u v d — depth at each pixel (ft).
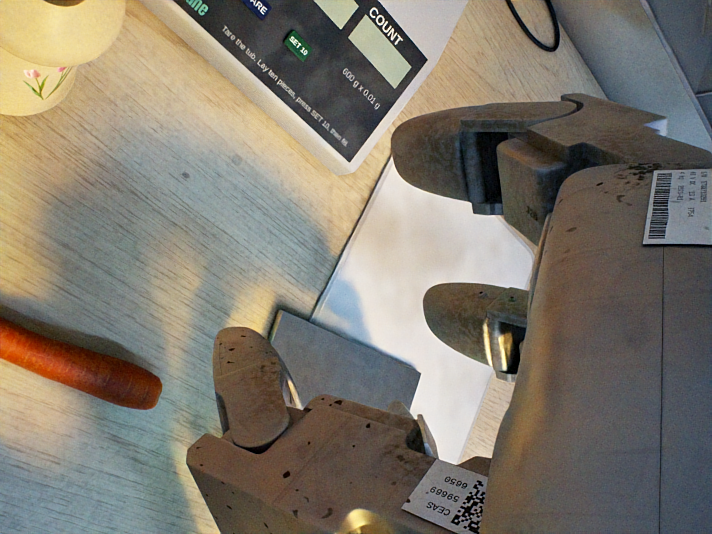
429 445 1.312
